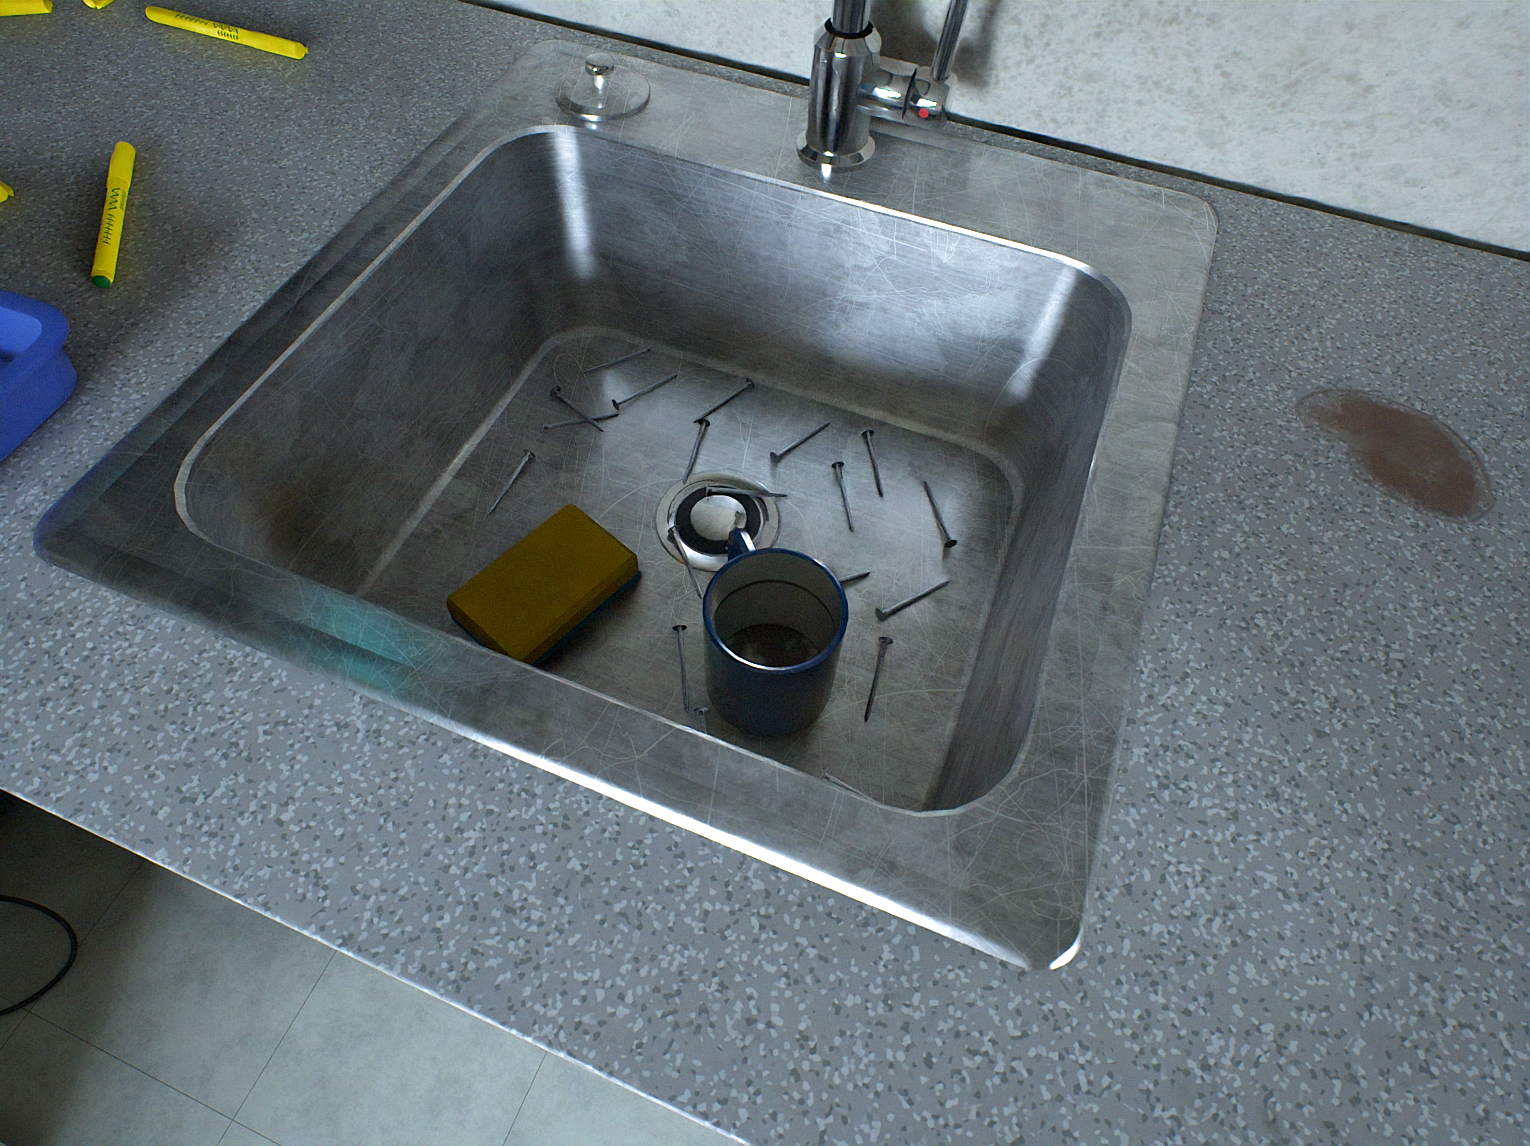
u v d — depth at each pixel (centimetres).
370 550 61.7
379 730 38.5
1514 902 35.8
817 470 68.5
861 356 68.1
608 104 63.0
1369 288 55.9
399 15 70.6
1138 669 41.0
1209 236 57.7
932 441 70.4
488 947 33.9
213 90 64.3
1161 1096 31.8
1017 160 61.6
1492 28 50.9
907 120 56.9
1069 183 60.6
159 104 63.2
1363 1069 32.5
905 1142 30.9
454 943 33.9
